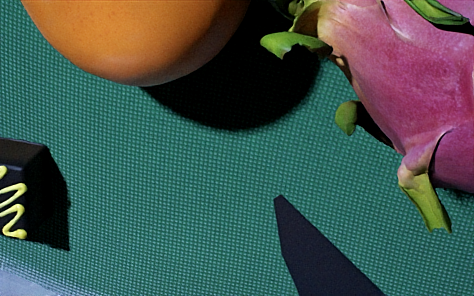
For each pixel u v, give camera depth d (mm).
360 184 290
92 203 319
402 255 297
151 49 233
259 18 273
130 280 331
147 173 308
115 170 311
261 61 279
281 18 271
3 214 308
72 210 323
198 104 291
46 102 305
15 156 305
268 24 273
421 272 298
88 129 306
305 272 119
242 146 294
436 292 301
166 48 233
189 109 293
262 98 285
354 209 294
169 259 322
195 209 310
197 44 234
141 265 326
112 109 300
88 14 235
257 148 293
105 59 240
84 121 305
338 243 302
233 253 314
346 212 295
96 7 233
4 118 312
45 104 306
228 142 295
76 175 316
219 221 309
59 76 299
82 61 246
